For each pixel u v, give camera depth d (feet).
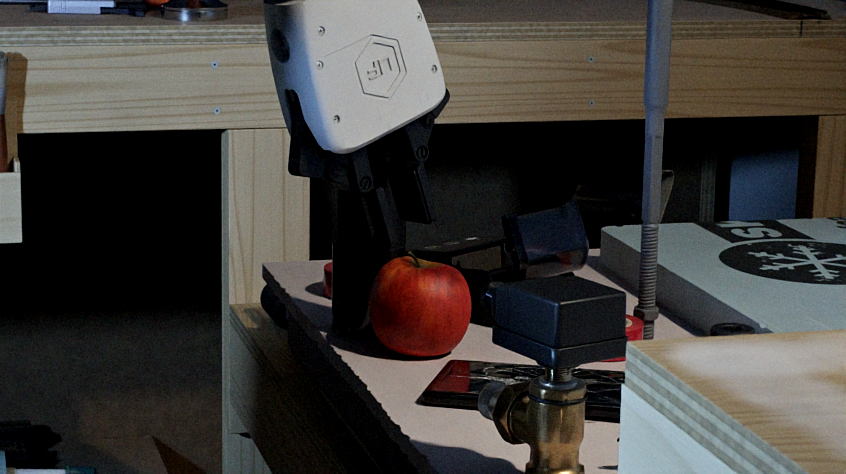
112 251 7.006
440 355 4.231
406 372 4.099
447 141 7.261
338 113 3.920
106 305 7.043
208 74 5.464
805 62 5.955
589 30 5.743
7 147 5.343
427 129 4.154
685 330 4.480
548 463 3.360
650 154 4.285
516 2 6.254
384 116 3.991
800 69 5.955
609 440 3.688
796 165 7.145
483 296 3.479
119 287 7.042
